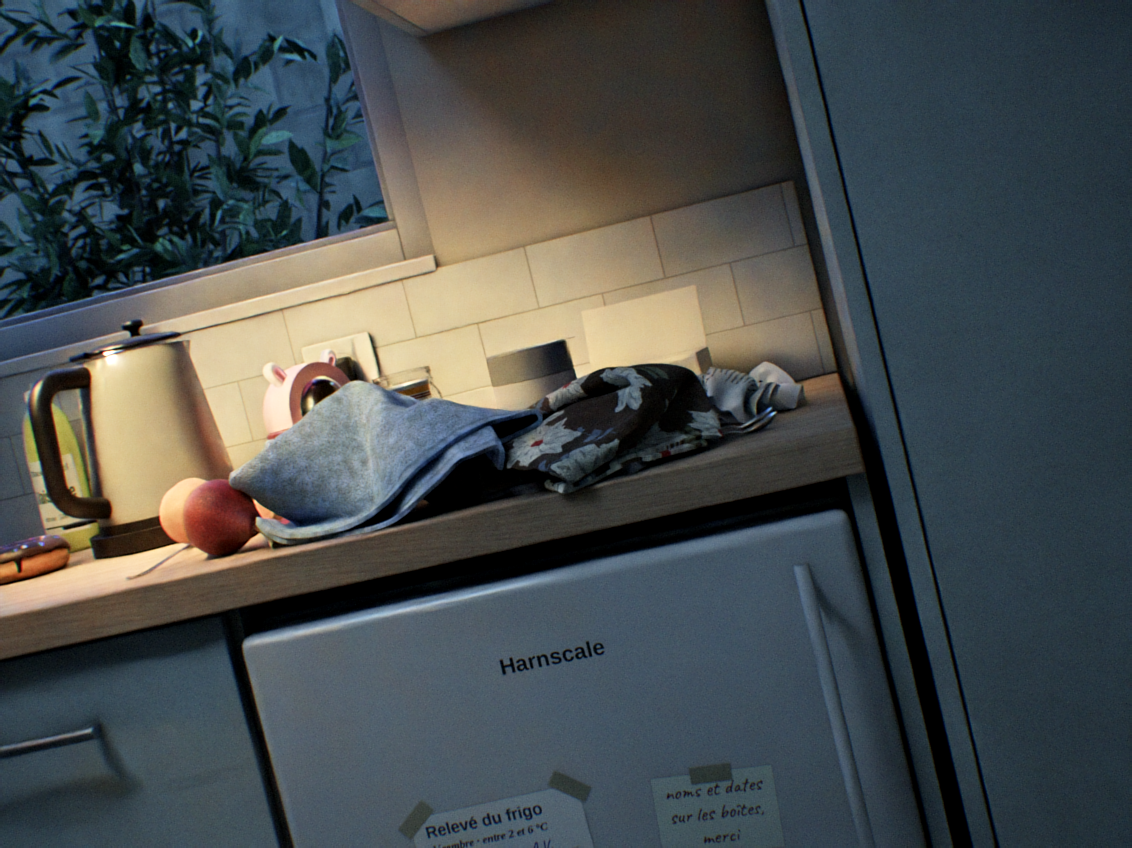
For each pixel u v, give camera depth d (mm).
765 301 1973
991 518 1385
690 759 1427
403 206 2068
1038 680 1394
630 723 1431
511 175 2009
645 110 1979
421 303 2033
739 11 1951
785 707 1410
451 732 1455
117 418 1815
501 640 1440
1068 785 1399
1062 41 1339
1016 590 1389
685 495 1399
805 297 1966
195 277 2131
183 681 1503
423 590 1512
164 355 1835
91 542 1853
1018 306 1365
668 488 1401
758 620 1406
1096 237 1351
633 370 1459
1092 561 1377
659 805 1434
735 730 1419
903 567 1593
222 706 1500
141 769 1518
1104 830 1398
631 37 1972
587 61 1982
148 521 1810
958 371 1377
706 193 1978
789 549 1396
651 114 1978
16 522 2138
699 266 1980
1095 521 1374
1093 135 1343
